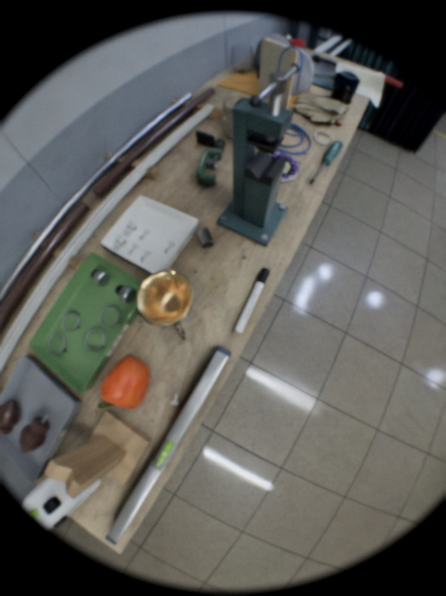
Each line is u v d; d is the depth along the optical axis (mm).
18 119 316
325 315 1343
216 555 936
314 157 558
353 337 1300
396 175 1717
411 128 1636
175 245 474
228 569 906
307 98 616
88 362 402
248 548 949
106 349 410
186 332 421
